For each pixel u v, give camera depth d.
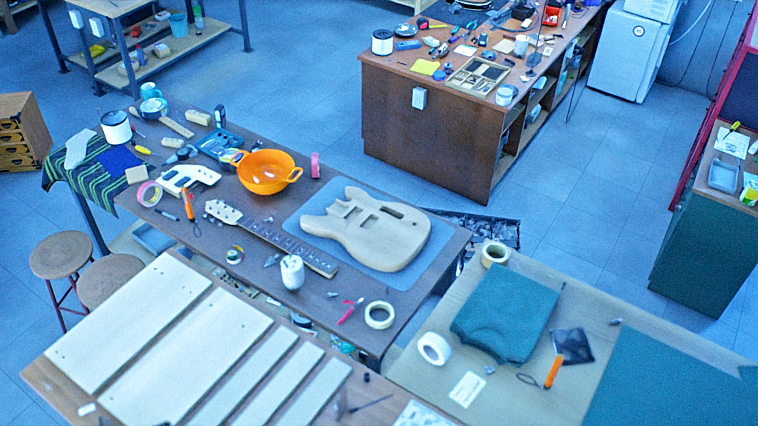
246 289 2.901
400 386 1.844
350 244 2.209
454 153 3.586
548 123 4.379
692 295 3.088
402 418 1.758
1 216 3.530
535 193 3.800
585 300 2.100
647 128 4.378
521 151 4.118
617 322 2.014
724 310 3.021
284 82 4.703
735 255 2.798
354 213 2.358
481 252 2.260
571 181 3.897
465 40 3.685
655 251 3.448
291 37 5.265
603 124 4.395
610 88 4.629
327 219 2.303
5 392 2.663
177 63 4.907
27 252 3.319
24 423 2.556
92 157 2.626
